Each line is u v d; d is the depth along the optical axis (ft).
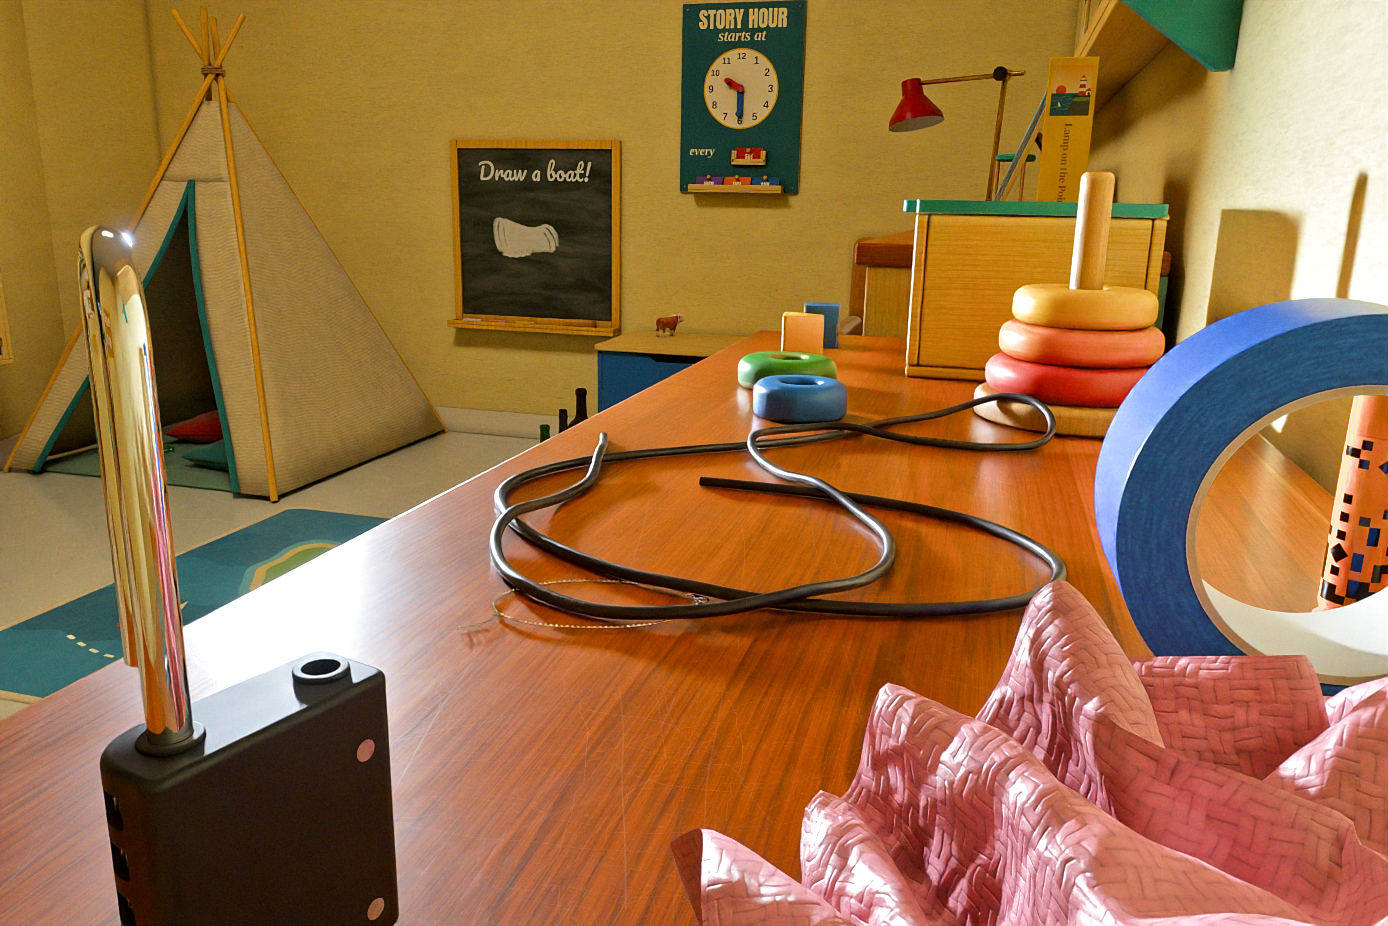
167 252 12.204
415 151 13.217
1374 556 1.127
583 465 1.820
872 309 3.887
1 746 0.869
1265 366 0.853
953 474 1.820
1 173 11.597
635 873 0.721
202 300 11.156
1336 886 0.510
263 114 13.706
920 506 1.571
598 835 0.763
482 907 0.683
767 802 0.810
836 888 0.575
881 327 3.893
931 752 0.625
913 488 1.724
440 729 0.911
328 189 13.691
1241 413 0.866
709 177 12.112
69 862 0.721
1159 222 2.589
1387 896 0.469
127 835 0.516
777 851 0.749
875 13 11.317
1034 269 2.696
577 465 1.809
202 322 11.077
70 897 0.685
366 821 0.625
